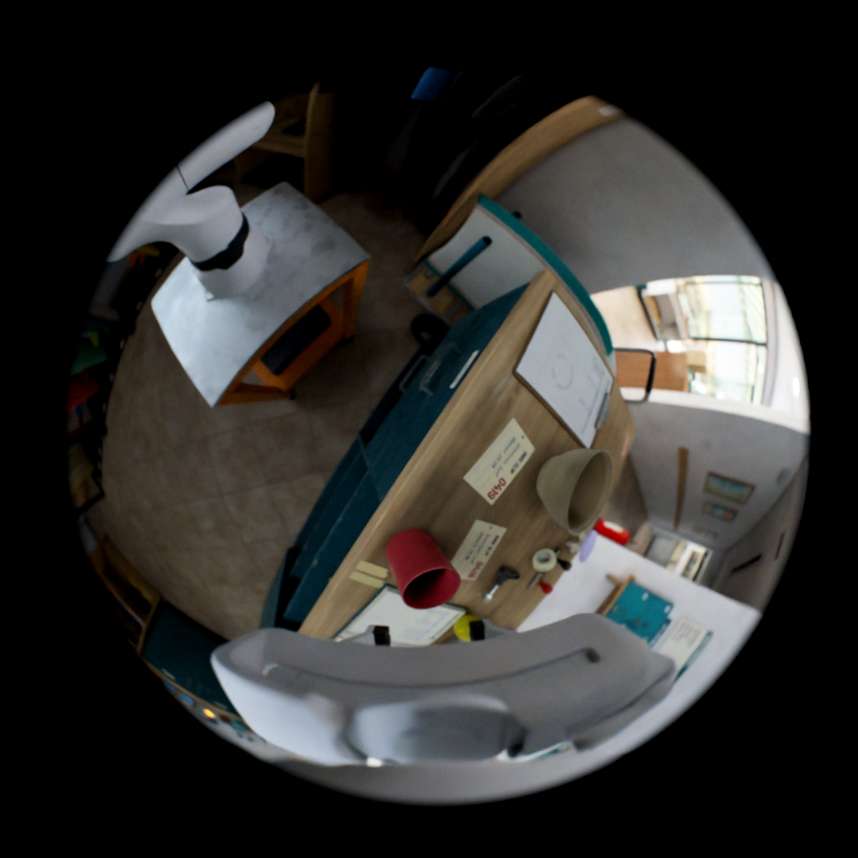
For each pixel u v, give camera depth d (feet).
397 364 3.903
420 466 1.074
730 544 4.073
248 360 1.087
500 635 0.333
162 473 2.257
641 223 1.451
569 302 1.310
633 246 1.953
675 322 7.190
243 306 0.985
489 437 1.195
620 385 5.890
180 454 2.475
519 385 1.222
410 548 0.944
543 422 1.336
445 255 2.613
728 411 2.304
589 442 1.564
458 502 1.187
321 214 1.019
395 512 1.062
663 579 2.781
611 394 1.652
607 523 5.436
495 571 1.410
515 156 0.980
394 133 1.350
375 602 1.057
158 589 1.805
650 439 5.900
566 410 1.391
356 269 1.293
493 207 1.728
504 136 0.950
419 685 0.179
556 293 1.238
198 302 0.808
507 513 1.341
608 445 1.738
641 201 1.086
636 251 1.991
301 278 1.106
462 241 2.312
